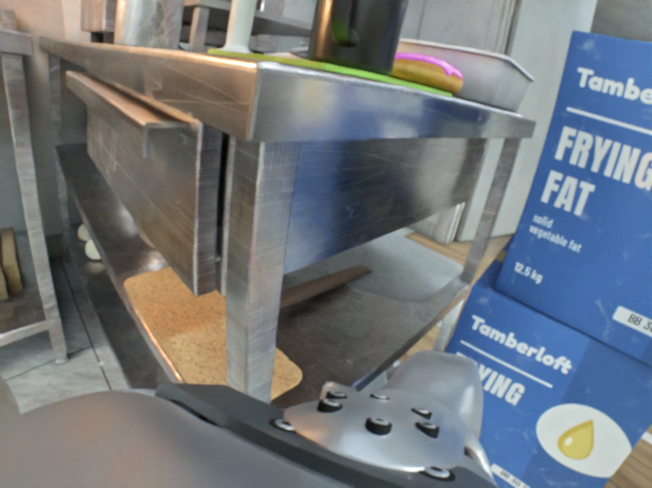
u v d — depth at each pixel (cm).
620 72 29.9
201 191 23.4
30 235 64.5
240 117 16.4
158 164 27.4
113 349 71.3
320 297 60.2
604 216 32.4
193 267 25.1
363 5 25.3
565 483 37.2
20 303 74.7
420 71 39.3
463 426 7.7
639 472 79.2
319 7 26.9
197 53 19.1
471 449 7.2
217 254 28.3
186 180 23.8
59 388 71.9
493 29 176.3
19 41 52.5
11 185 100.6
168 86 21.9
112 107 25.1
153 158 28.1
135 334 77.9
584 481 35.9
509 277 40.4
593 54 31.4
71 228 114.1
